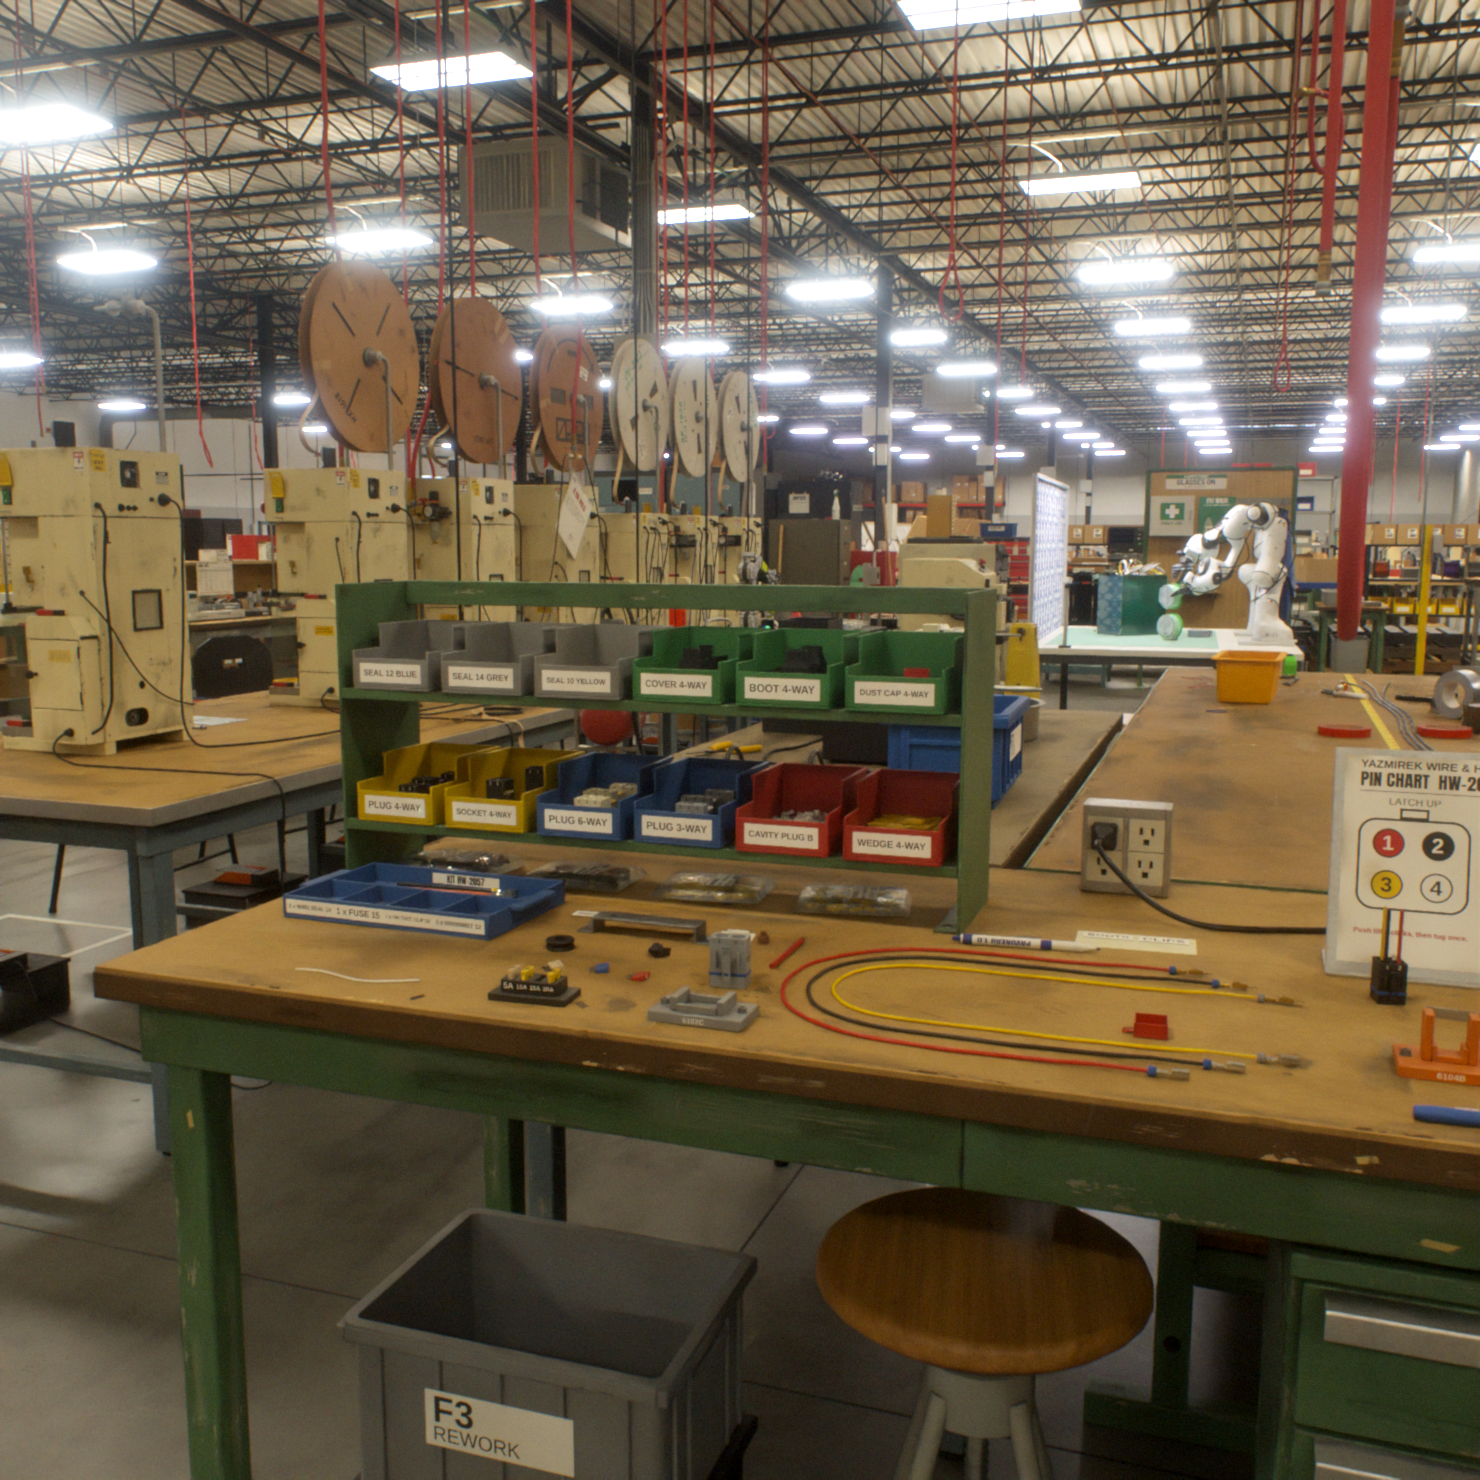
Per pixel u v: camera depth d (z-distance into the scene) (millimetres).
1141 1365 2261
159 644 3674
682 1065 1185
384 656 1764
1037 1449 1471
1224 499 12252
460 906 1550
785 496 15076
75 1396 2174
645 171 14272
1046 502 7748
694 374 7223
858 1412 2138
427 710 4475
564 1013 1257
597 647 1762
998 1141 1137
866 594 1630
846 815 1526
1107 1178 1111
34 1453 2038
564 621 5826
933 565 6833
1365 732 3018
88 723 3468
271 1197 2831
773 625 6854
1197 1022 1237
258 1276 2528
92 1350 2297
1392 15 1130
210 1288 1447
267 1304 2436
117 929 4764
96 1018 3883
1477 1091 1083
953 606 1598
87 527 3450
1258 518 7302
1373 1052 1165
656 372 6774
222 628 7516
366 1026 1290
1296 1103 1059
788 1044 1181
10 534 3592
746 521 7810
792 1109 1195
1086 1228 1456
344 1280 2515
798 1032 1210
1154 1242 2656
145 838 2886
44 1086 3401
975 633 1493
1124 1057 1147
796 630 1674
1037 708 2969
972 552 7572
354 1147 3064
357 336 4545
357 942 1477
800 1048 1172
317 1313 2408
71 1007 3974
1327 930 1385
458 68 11113
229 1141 1457
